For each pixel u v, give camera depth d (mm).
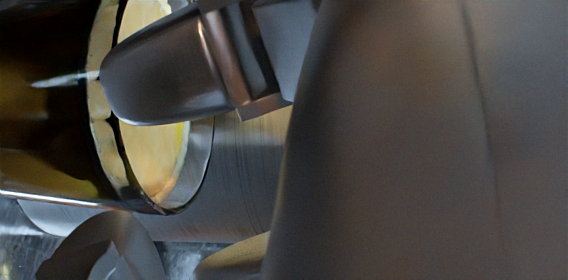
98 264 89
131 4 181
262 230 256
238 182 240
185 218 257
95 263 89
